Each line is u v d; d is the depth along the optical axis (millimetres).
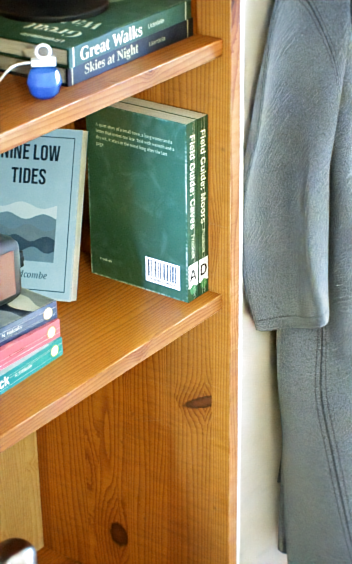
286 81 2170
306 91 2165
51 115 1331
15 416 1417
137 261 1645
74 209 1603
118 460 1834
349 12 2162
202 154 1574
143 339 1551
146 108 1582
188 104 1576
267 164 2211
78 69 1394
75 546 1942
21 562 1522
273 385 2446
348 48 2165
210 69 1543
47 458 1911
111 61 1432
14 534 1921
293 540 2477
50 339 1507
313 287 2193
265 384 2423
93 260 1683
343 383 2298
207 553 1802
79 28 1426
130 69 1435
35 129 1318
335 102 2147
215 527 1777
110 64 1432
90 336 1558
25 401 1441
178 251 1605
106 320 1589
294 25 2137
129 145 1592
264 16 2153
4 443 1393
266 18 2158
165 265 1623
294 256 2242
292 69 2163
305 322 2238
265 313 2277
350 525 2399
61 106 1343
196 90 1563
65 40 1392
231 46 1518
